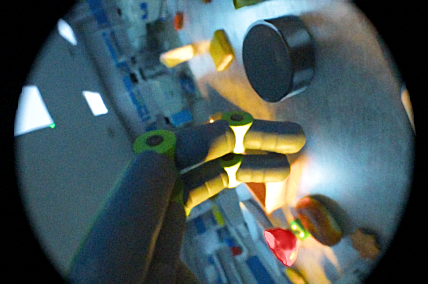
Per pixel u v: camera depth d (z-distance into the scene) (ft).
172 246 0.187
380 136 0.534
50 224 5.000
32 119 6.052
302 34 0.602
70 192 6.935
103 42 17.969
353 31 0.465
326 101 0.692
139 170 0.172
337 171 0.792
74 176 7.746
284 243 1.455
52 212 5.370
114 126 18.404
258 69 0.813
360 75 0.515
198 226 26.844
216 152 0.236
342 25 0.487
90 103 13.873
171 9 1.961
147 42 17.575
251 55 0.812
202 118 16.935
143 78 18.330
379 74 0.454
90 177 9.199
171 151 0.205
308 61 0.628
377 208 0.641
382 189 0.593
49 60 8.976
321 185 0.943
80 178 8.184
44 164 5.988
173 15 1.997
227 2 0.972
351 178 0.727
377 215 0.650
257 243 2.858
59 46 11.071
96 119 13.904
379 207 0.630
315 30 0.587
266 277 8.263
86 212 7.422
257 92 0.910
